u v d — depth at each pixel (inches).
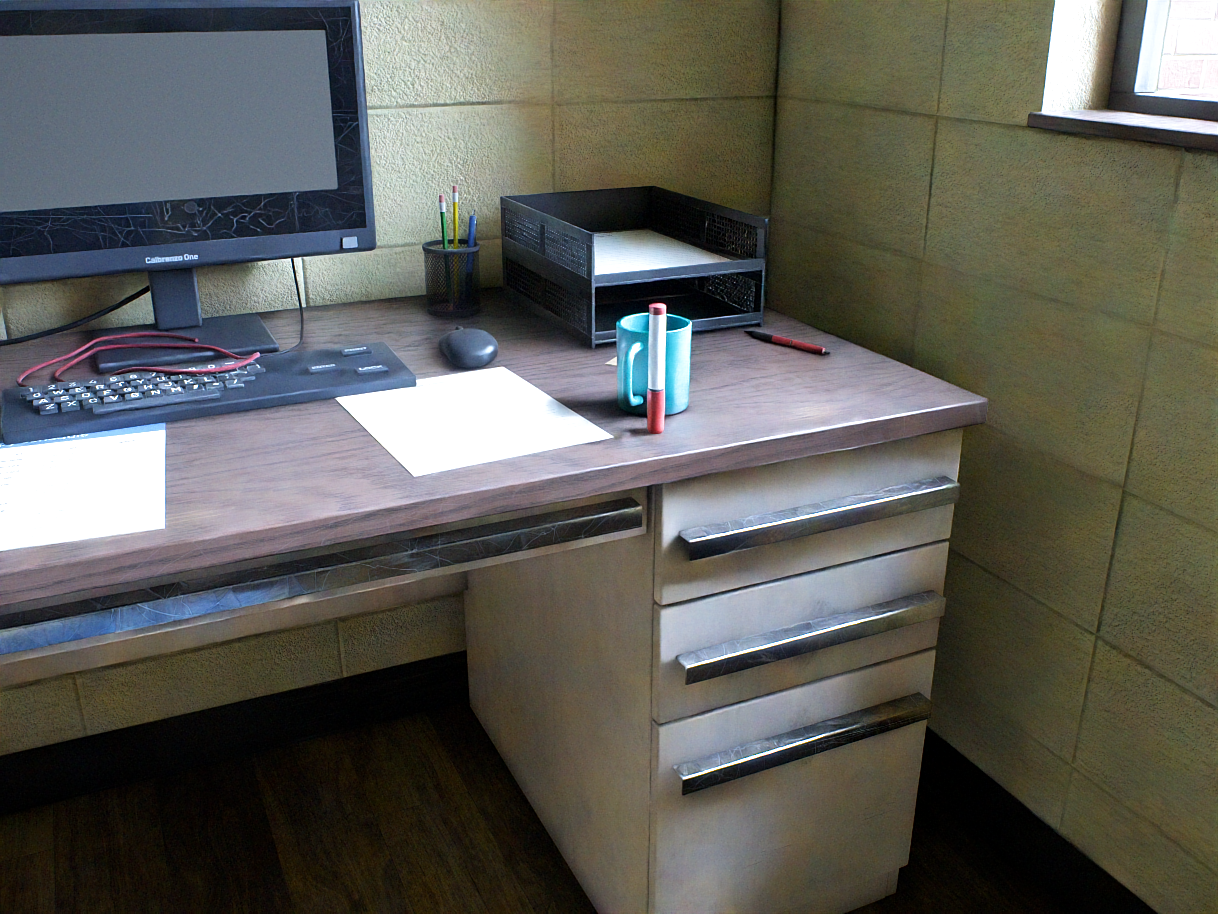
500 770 72.92
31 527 37.91
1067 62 54.37
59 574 35.73
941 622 67.87
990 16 56.71
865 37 65.76
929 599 53.50
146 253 56.33
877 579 52.60
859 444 48.18
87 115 53.09
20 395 48.55
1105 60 55.34
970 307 61.42
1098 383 54.21
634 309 63.95
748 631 50.25
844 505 49.12
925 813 68.92
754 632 50.43
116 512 39.06
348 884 63.29
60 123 52.72
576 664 58.03
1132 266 51.34
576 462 43.50
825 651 52.74
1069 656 58.70
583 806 60.56
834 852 57.99
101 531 37.63
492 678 73.00
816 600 51.39
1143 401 51.96
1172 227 49.08
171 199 55.93
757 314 61.43
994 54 56.89
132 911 61.20
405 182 66.43
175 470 42.73
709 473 45.32
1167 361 50.42
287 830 67.46
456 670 79.25
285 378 51.15
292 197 58.41
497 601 69.21
